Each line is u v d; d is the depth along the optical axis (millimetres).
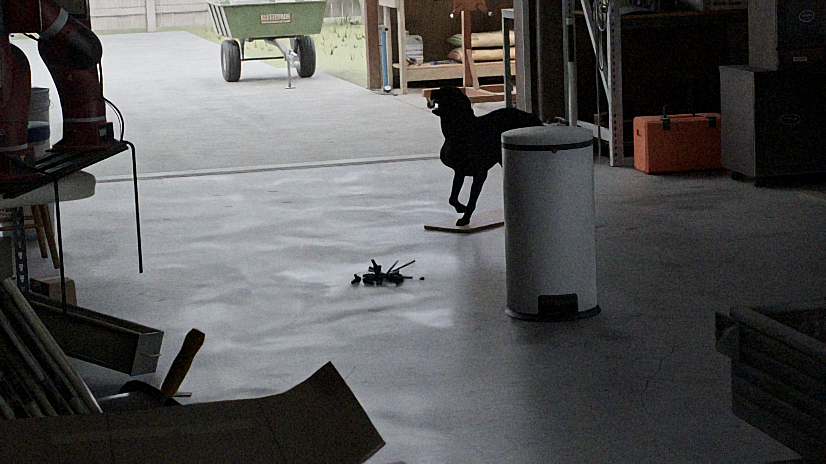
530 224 7306
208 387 6500
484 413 6026
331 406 2675
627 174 11129
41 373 4604
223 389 6464
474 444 5684
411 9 16985
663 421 5851
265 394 6374
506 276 7473
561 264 7313
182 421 2751
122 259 9013
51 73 6056
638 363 6593
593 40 11683
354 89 17084
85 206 10732
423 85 17201
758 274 8051
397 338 7125
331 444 2540
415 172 11572
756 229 9133
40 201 5606
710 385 6258
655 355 6699
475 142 9418
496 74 16592
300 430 2655
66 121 6078
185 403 6298
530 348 6880
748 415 3541
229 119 14997
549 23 12248
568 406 6069
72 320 6671
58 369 4686
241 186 11274
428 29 17048
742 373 3553
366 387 6413
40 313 6713
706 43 12518
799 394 3298
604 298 7692
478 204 10237
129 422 2754
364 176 11487
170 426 2724
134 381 5649
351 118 14715
